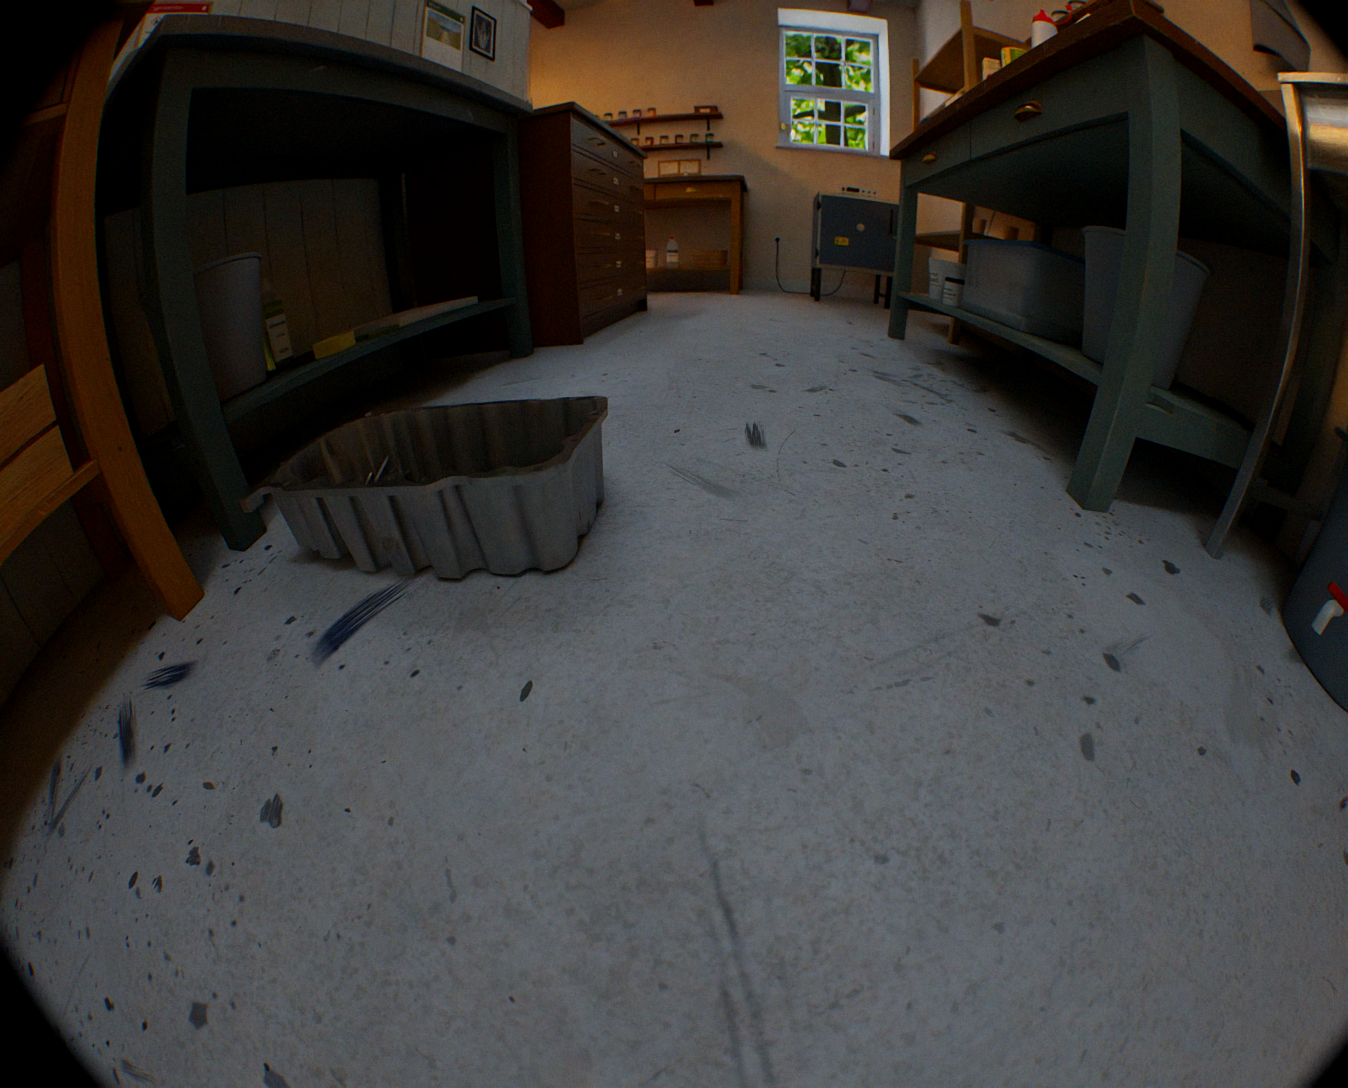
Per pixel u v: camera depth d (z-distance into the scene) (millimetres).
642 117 2641
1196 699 275
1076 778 247
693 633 387
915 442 742
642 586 436
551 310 1402
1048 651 352
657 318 1960
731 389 964
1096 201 698
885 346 1514
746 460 663
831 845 238
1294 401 407
